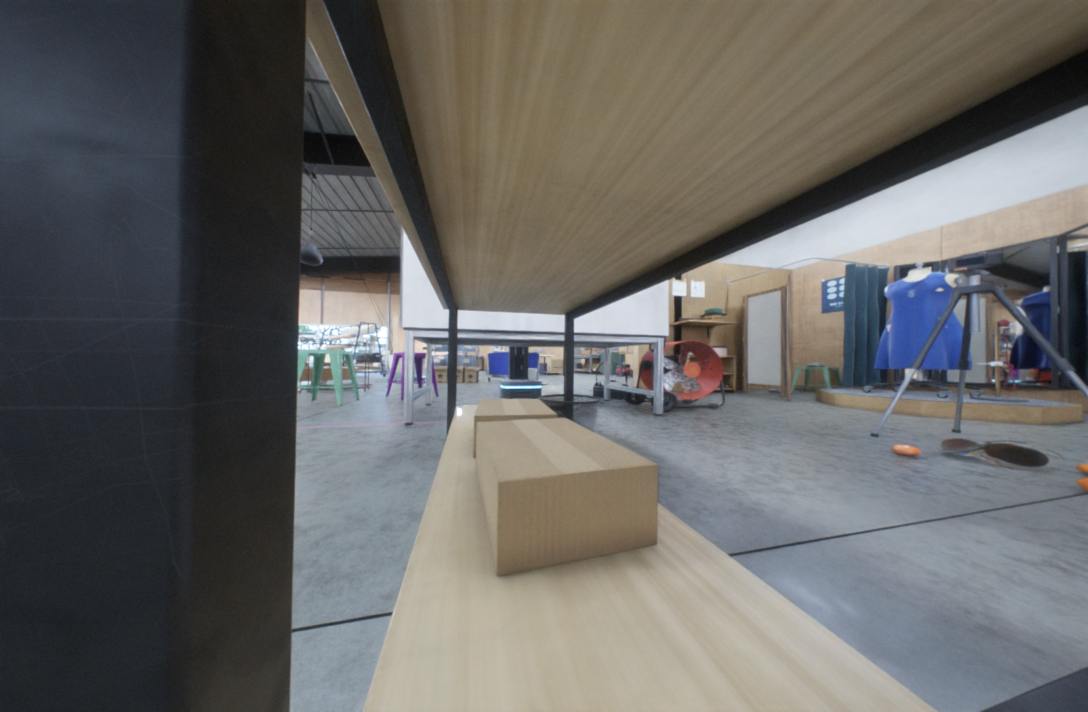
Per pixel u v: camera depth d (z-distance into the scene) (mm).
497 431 434
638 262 670
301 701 286
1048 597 421
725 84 243
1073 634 363
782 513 654
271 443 83
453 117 278
